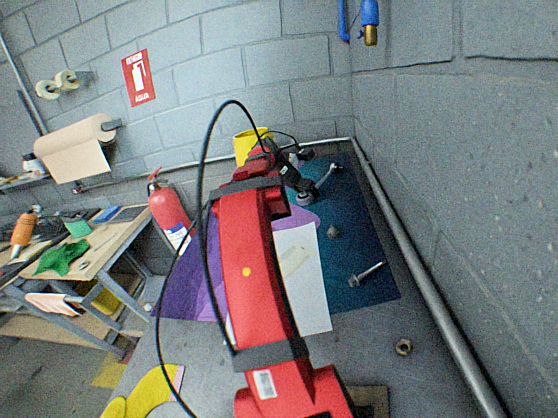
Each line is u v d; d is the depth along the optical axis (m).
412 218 0.366
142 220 0.672
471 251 0.194
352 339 0.259
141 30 0.456
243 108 0.199
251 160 0.319
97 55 0.389
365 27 0.298
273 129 0.878
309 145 0.929
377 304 0.319
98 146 0.442
